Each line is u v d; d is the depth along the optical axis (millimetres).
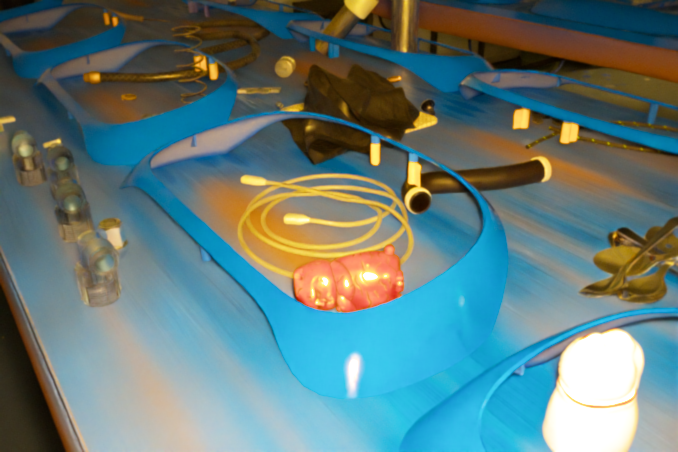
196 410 408
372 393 416
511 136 828
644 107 3339
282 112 743
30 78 1119
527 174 678
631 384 343
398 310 433
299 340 433
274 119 762
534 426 391
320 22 1313
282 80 1079
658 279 514
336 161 764
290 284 533
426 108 907
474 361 444
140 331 481
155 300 516
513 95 770
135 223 634
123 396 420
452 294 450
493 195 675
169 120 790
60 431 438
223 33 1306
